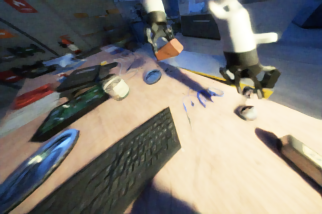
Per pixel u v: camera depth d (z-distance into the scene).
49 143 0.367
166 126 0.333
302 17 2.368
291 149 0.229
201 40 2.730
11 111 0.577
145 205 0.233
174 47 0.267
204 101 0.396
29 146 0.397
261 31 1.999
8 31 1.458
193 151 0.279
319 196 0.225
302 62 1.406
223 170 0.248
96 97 0.474
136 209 0.233
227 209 0.215
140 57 0.878
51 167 0.311
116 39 2.694
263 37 0.200
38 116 0.503
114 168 0.275
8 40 1.578
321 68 1.288
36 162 0.348
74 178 0.289
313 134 0.289
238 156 0.262
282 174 0.240
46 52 1.816
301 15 2.423
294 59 1.475
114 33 2.619
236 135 0.294
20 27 1.614
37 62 1.671
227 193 0.226
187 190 0.235
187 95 0.429
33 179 0.318
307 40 1.870
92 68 0.698
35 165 0.343
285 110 0.336
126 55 0.977
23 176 0.331
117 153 0.301
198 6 4.272
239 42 0.192
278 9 1.701
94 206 0.240
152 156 0.278
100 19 2.306
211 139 0.293
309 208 0.216
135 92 0.506
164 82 0.534
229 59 0.224
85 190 0.262
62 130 0.414
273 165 0.249
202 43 2.529
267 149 0.268
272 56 1.600
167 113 0.370
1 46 1.558
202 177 0.244
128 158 0.283
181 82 0.512
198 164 0.259
